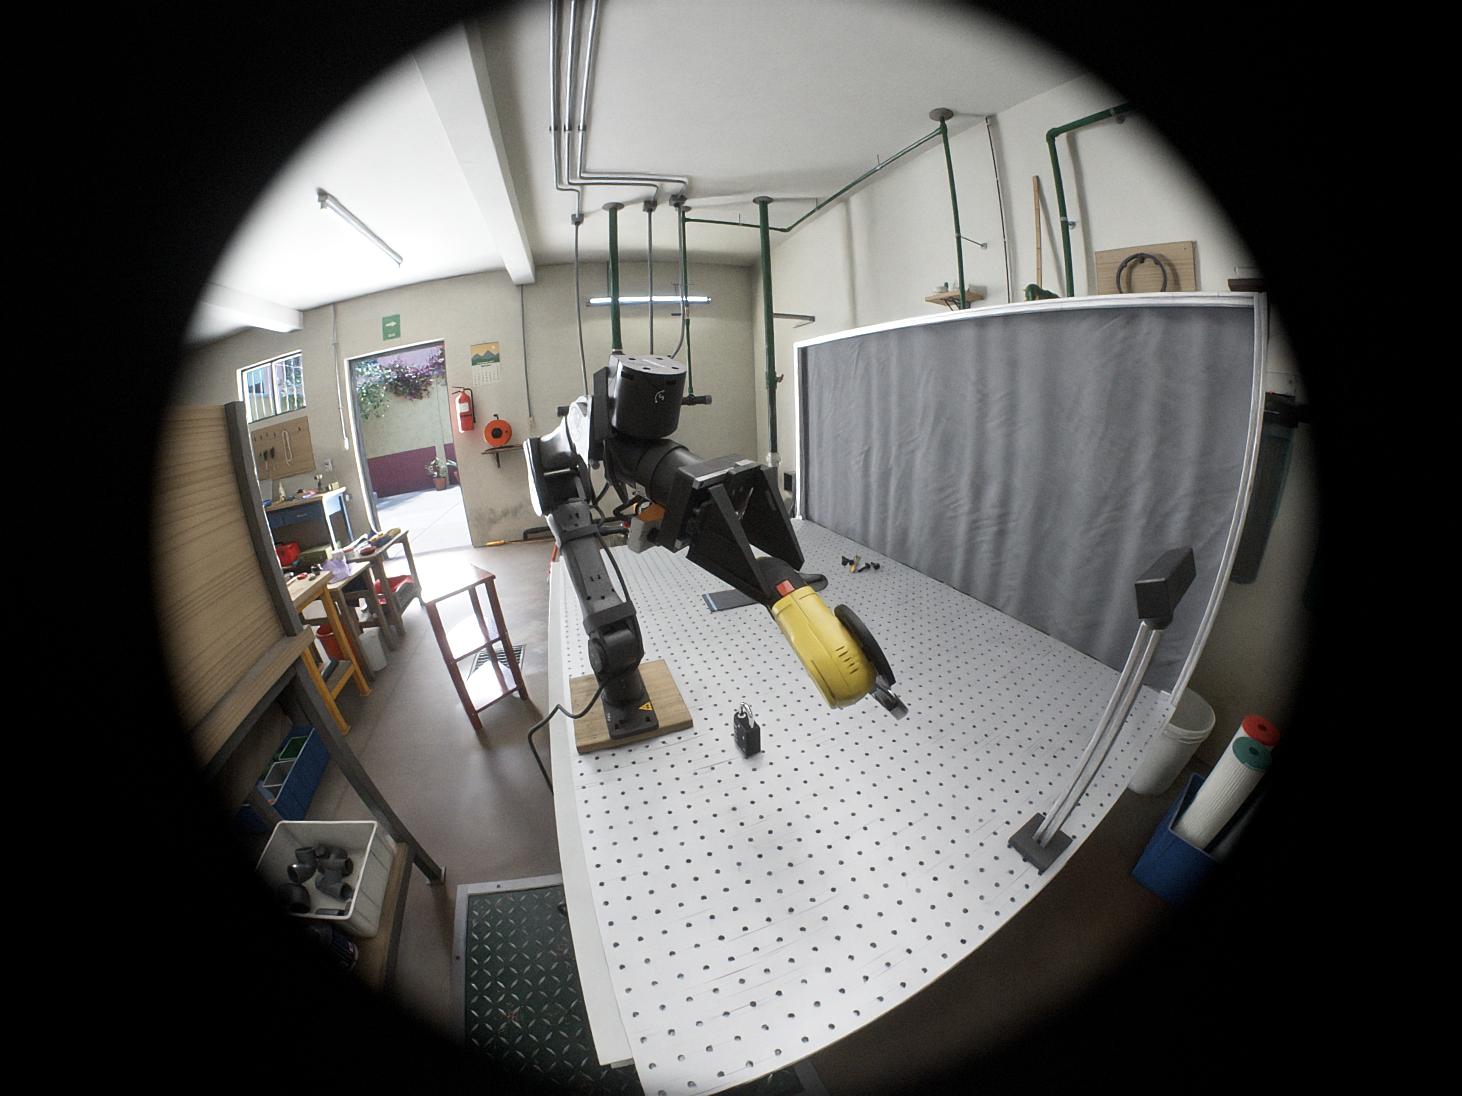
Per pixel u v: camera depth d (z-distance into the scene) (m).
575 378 3.667
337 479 3.001
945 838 0.373
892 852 0.370
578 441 0.417
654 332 3.798
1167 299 0.384
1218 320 0.329
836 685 0.251
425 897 0.713
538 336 3.419
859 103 1.258
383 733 1.309
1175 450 0.454
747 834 0.414
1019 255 1.367
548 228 2.458
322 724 0.576
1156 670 0.510
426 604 1.226
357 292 2.504
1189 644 0.452
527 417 3.607
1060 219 1.067
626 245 3.062
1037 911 0.645
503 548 3.676
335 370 2.716
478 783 1.164
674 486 0.325
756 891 0.342
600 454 0.419
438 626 1.270
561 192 1.973
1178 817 0.640
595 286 3.459
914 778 0.469
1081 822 0.337
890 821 0.411
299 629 0.550
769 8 0.728
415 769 1.167
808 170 1.946
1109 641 0.604
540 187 1.855
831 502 1.471
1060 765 0.430
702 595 1.033
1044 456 0.705
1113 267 0.990
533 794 1.156
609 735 0.553
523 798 1.133
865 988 0.228
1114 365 0.522
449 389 3.246
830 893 0.332
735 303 3.980
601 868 0.364
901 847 0.374
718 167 1.912
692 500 0.330
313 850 0.533
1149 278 0.876
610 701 0.609
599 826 0.420
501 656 1.977
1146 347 0.459
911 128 1.396
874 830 0.403
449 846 0.898
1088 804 0.357
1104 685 0.558
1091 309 0.530
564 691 0.678
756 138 1.611
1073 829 0.332
